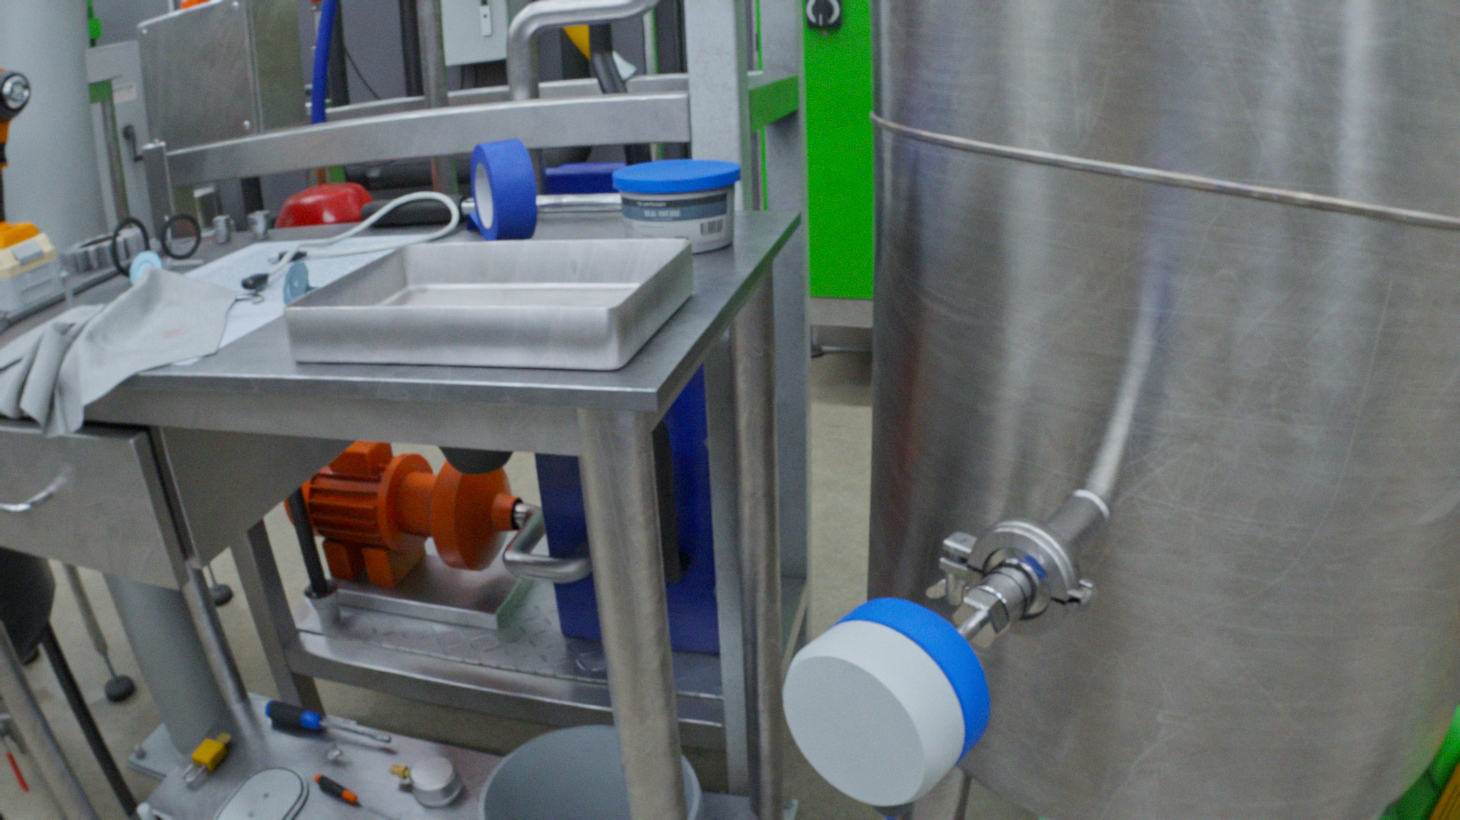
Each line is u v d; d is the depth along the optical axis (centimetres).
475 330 49.6
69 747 142.9
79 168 104.7
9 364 59.5
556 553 133.7
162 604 129.6
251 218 91.9
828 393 284.3
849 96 233.5
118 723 150.8
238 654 173.0
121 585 125.8
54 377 56.0
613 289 62.6
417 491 141.6
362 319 51.0
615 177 70.6
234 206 355.9
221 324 62.5
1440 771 93.9
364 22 310.0
